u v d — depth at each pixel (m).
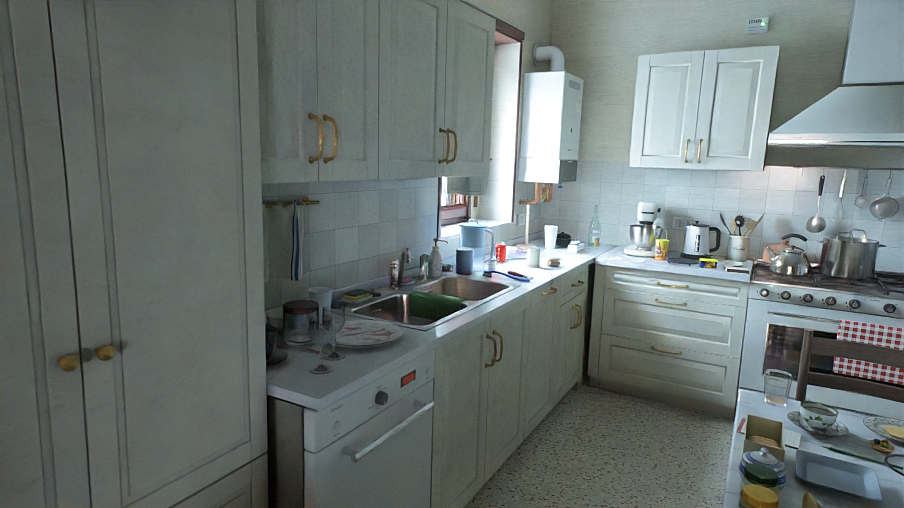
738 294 3.248
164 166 1.176
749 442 1.398
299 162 1.640
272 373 1.574
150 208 1.160
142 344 1.178
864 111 3.033
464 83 2.439
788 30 3.465
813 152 3.482
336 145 1.704
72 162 1.025
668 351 3.473
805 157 3.505
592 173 4.150
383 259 2.625
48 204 0.999
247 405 1.445
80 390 1.081
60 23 0.988
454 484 2.208
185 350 1.267
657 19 3.806
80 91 1.025
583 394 3.690
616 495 2.603
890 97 3.023
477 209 3.981
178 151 1.200
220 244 1.315
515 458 2.884
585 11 4.026
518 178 3.906
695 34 3.708
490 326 2.348
